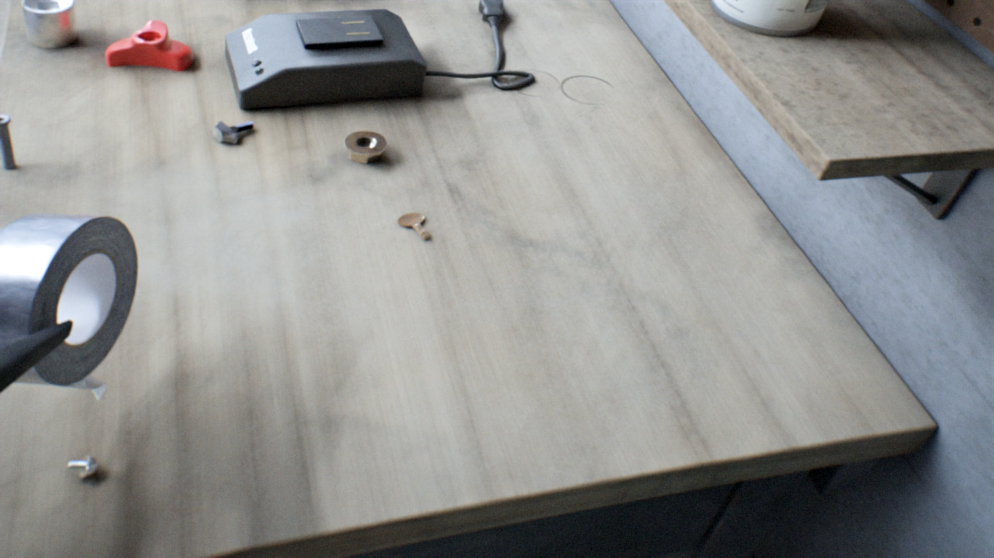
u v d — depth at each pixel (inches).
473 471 24.92
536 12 44.55
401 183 33.54
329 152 34.43
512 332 28.73
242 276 29.23
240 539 22.83
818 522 33.70
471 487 24.56
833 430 27.41
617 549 30.10
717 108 38.00
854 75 24.20
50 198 30.97
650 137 37.60
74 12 37.55
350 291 29.25
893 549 30.31
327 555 23.84
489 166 34.89
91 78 36.31
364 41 36.56
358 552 24.16
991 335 26.15
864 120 22.57
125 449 24.30
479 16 43.60
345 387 26.47
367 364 27.17
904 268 28.97
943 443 28.05
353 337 27.87
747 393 28.04
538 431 26.11
